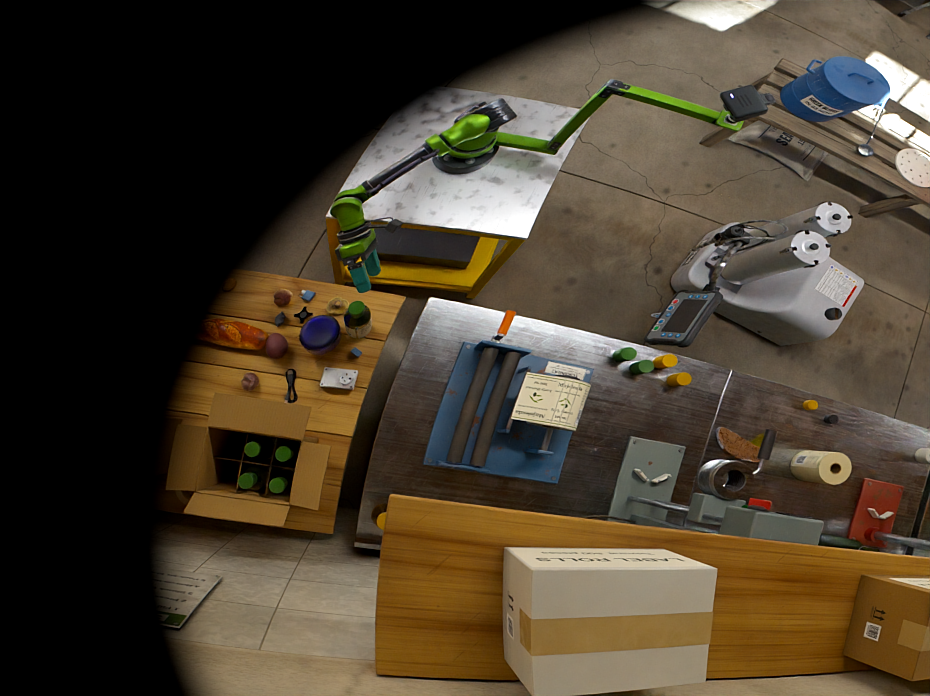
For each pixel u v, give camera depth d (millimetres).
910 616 913
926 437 2199
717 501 1250
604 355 1380
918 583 972
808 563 915
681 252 2246
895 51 2544
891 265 3009
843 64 1635
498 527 605
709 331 2448
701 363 1566
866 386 3093
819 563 929
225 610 497
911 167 2381
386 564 520
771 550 866
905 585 932
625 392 1445
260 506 719
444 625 575
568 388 1210
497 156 1007
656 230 2137
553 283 1939
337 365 973
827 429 1900
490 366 1111
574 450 1393
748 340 2585
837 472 1798
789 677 940
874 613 962
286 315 834
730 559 824
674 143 2016
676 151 2040
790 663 932
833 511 1989
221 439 713
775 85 1803
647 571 605
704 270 2158
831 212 1850
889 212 2905
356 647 578
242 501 694
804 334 2451
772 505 1828
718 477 1228
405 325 1607
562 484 1391
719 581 819
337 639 578
